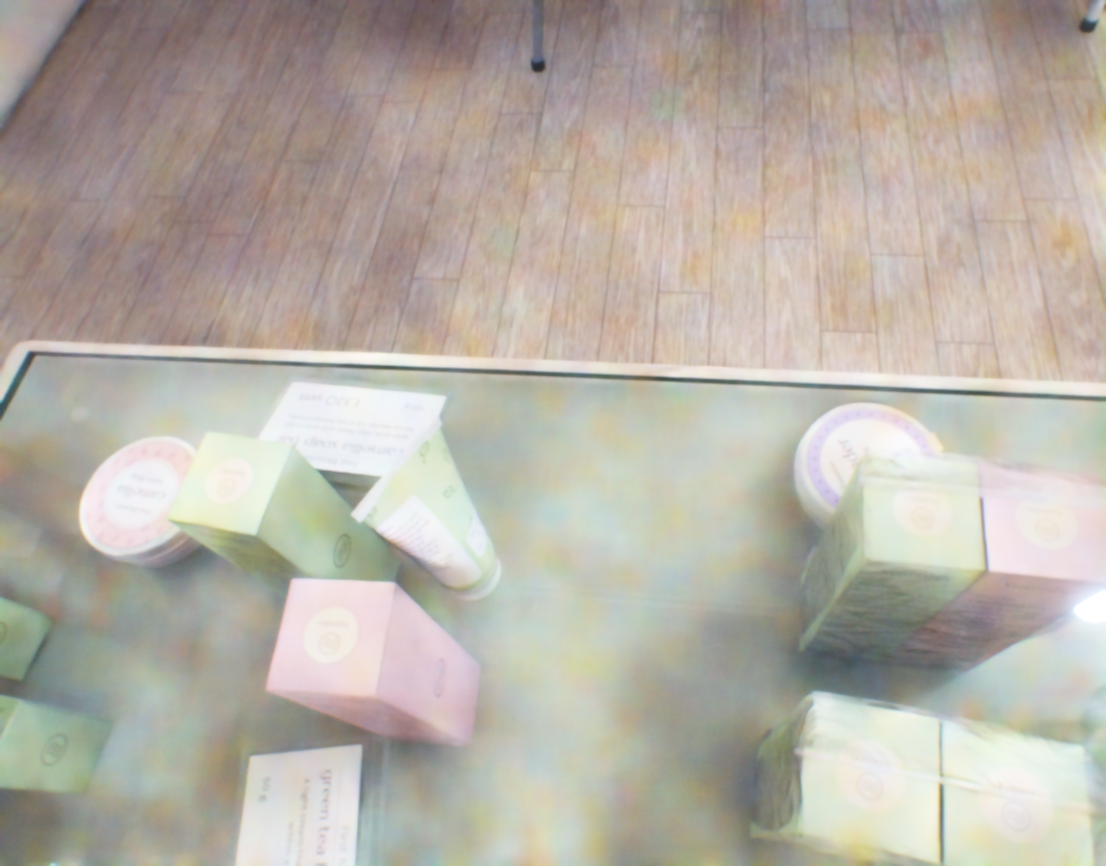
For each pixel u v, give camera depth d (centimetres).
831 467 36.3
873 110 172.4
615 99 183.3
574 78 188.7
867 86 176.4
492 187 173.5
